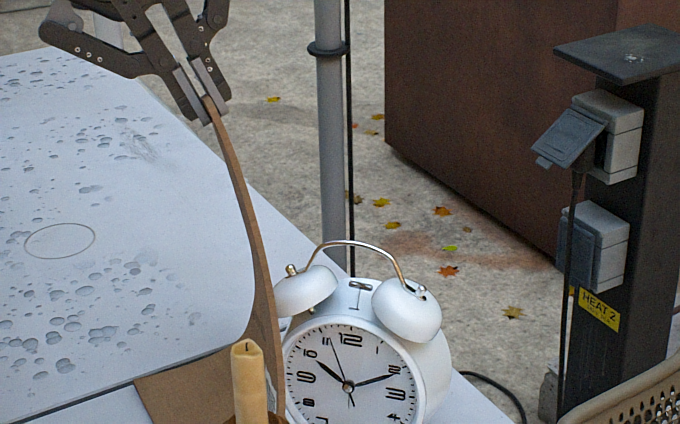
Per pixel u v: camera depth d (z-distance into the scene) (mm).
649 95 1264
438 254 2347
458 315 2139
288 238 965
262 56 3455
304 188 2638
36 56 1396
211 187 1057
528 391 1923
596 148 1322
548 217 2243
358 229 2452
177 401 759
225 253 945
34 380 791
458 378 781
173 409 751
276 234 972
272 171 2724
